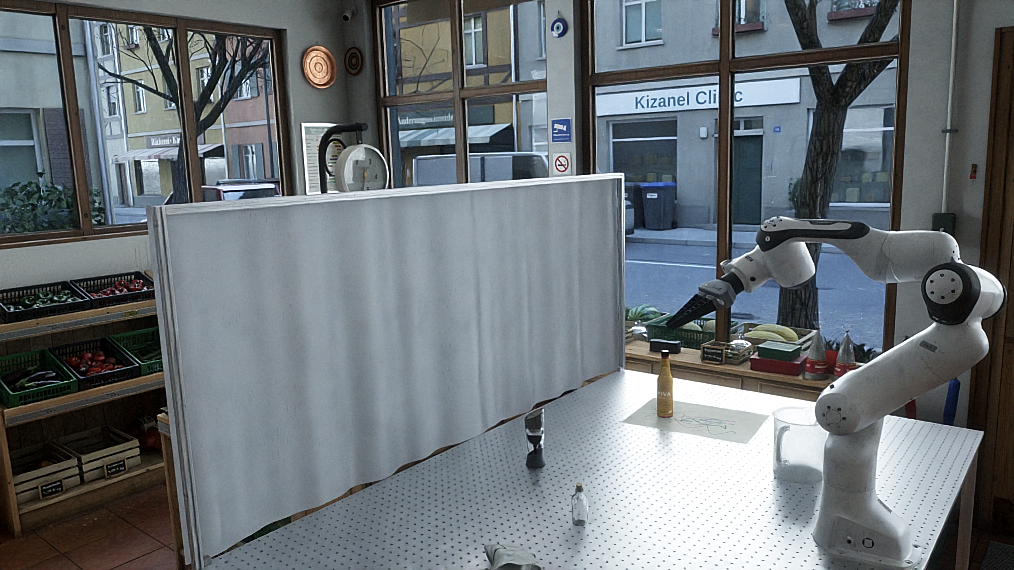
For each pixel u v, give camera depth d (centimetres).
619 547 170.6
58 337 426.0
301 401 189.5
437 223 222.6
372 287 203.4
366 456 208.0
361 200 198.4
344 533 181.1
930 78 327.3
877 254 158.6
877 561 159.3
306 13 538.8
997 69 310.3
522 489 202.1
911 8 334.1
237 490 177.4
